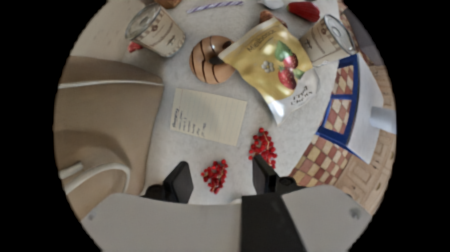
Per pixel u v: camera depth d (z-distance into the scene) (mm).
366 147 211
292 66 127
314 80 125
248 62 141
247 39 132
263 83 143
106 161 98
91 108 60
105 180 99
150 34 103
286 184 54
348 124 246
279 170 224
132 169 179
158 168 256
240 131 214
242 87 198
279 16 150
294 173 1039
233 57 143
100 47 100
